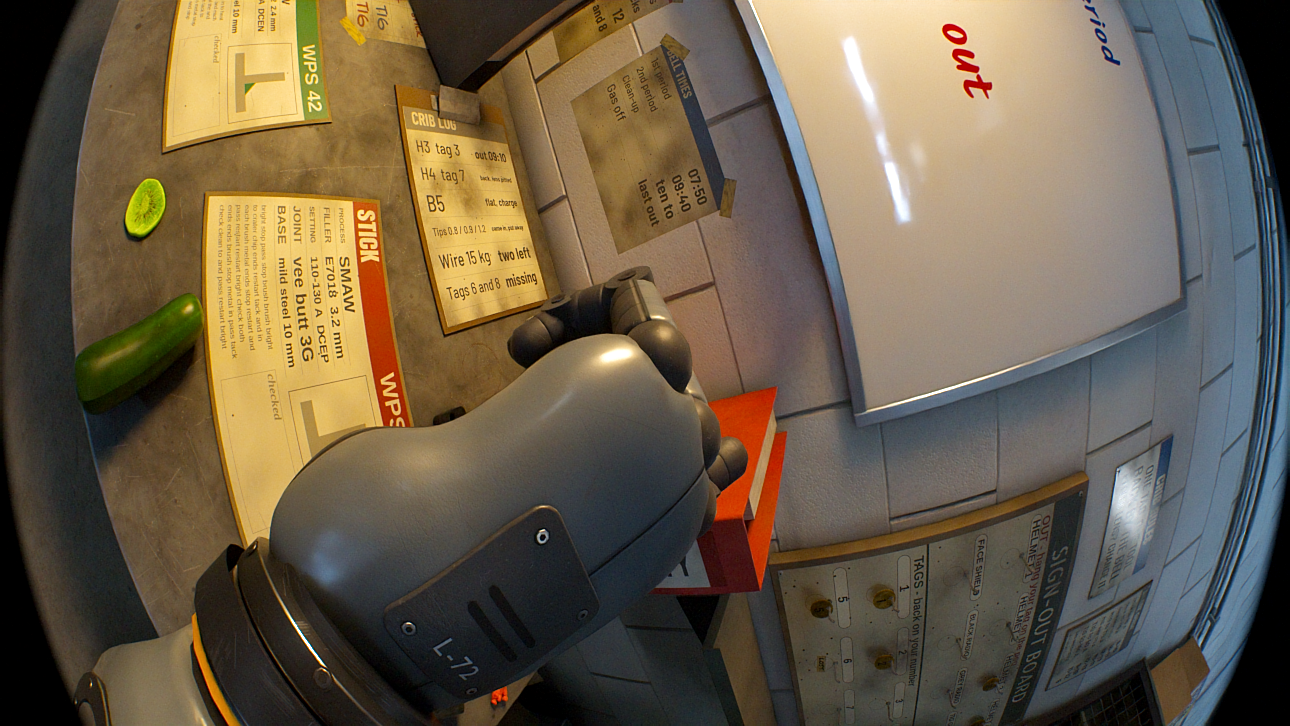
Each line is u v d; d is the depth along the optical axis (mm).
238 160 233
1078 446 401
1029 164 359
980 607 500
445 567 62
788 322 576
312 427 293
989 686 494
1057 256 367
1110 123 258
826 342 560
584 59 593
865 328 522
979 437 487
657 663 877
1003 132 366
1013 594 466
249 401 237
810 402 590
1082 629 407
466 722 344
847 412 570
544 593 74
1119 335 323
